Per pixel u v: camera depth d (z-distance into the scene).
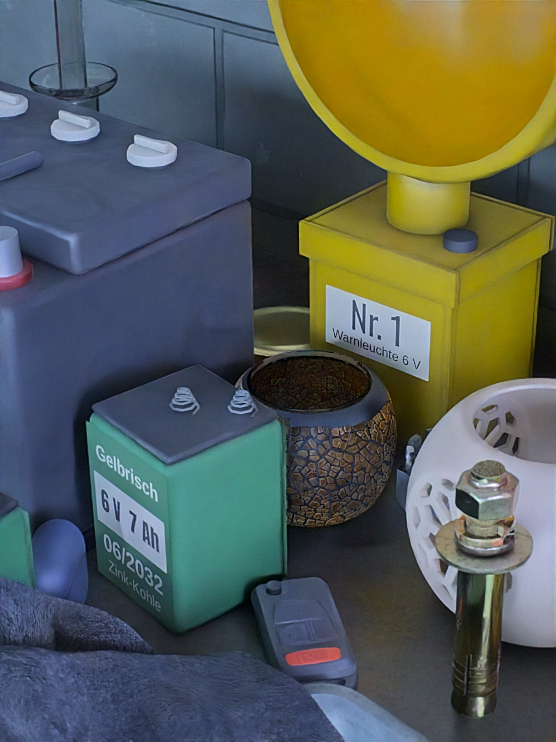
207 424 0.696
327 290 0.844
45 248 0.716
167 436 0.687
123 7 1.121
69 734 0.568
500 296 0.824
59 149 0.791
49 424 0.725
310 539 0.785
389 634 0.719
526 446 0.768
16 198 0.736
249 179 0.780
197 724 0.588
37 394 0.712
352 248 0.814
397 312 0.815
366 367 0.801
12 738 0.593
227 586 0.724
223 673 0.649
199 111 1.109
